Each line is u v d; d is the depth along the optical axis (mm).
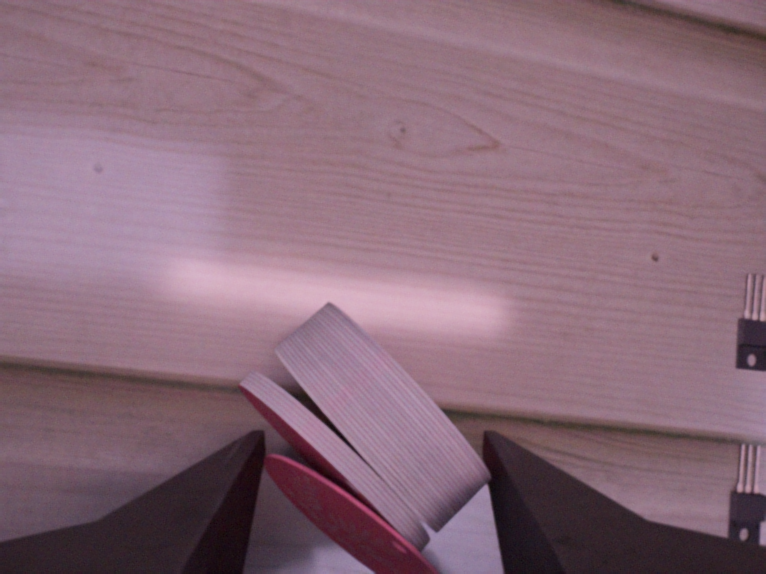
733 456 165
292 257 147
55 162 139
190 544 78
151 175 142
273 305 146
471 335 154
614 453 159
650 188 166
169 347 141
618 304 162
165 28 145
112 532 81
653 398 162
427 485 100
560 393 157
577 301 160
